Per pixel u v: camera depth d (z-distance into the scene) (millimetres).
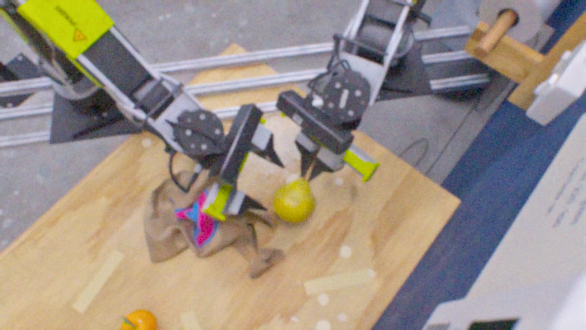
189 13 2148
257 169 822
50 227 778
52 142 819
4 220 1714
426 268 625
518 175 494
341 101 527
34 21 461
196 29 2106
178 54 2044
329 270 743
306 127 557
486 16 743
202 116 533
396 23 538
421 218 779
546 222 293
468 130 1865
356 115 528
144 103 550
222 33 2094
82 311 717
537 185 389
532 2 667
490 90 1948
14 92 888
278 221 779
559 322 123
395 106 1917
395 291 727
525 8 683
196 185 749
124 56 531
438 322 233
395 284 732
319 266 746
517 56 681
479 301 195
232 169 547
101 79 517
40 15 463
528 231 315
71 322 711
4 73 1886
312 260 750
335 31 2094
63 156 1828
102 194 803
